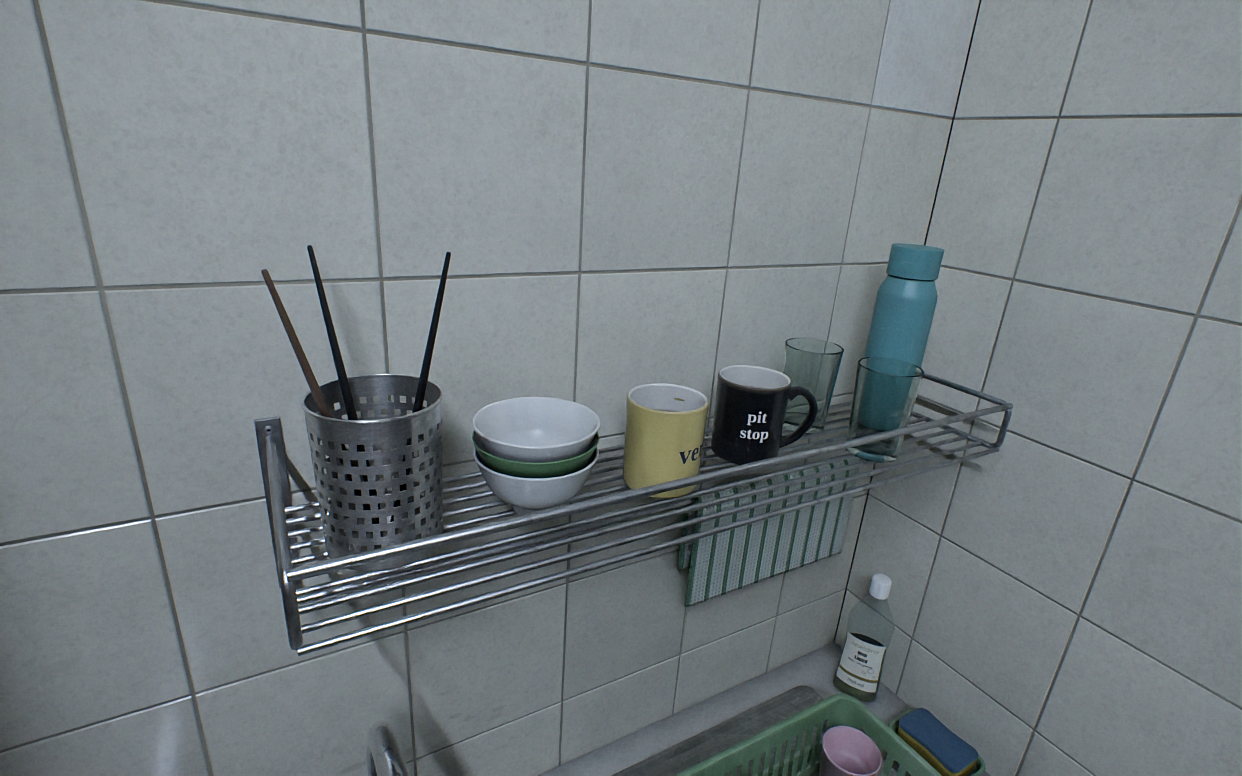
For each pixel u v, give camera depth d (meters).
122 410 0.507
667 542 0.556
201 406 0.534
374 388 0.535
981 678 0.947
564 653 0.852
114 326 0.486
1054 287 0.796
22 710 0.543
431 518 0.511
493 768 0.855
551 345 0.682
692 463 0.619
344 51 0.500
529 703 0.848
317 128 0.508
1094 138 0.738
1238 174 0.635
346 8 0.491
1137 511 0.747
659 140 0.664
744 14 0.665
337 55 0.499
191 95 0.462
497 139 0.581
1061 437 0.809
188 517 0.558
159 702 0.600
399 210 0.560
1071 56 0.748
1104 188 0.736
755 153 0.731
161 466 0.534
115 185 0.458
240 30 0.464
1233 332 0.653
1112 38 0.711
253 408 0.554
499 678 0.806
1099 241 0.746
